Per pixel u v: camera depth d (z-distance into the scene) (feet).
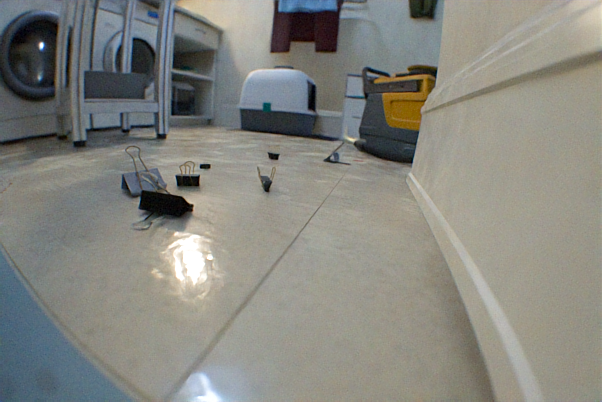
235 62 6.297
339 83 5.675
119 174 1.126
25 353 0.201
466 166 0.646
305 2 4.267
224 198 0.944
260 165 1.641
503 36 0.501
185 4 6.118
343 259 0.606
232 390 0.265
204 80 6.615
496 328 0.316
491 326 0.332
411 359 0.329
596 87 0.166
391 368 0.315
